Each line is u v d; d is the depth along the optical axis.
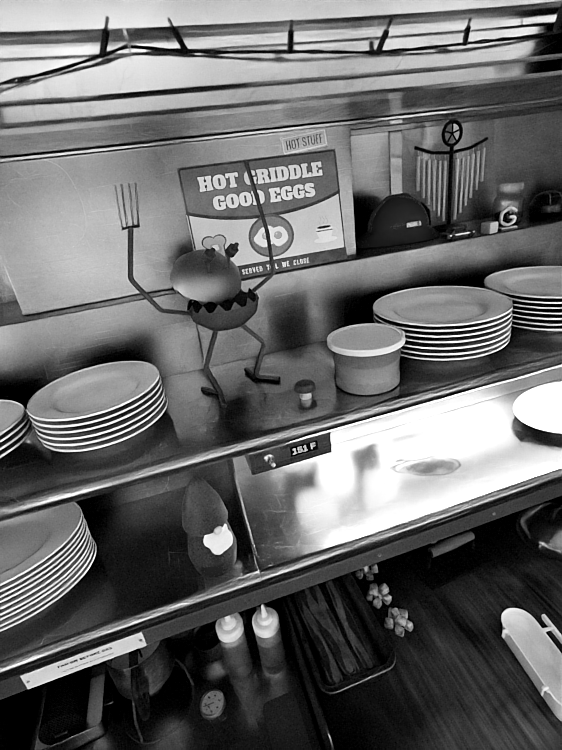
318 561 0.684
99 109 0.414
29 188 0.647
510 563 1.101
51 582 0.631
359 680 0.835
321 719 0.771
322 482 0.843
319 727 0.833
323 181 0.763
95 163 0.660
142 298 0.725
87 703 0.926
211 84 0.428
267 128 0.700
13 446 0.569
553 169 1.107
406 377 0.665
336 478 0.849
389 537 0.712
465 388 0.636
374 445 0.933
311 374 0.718
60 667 0.623
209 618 0.677
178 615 0.660
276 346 0.828
